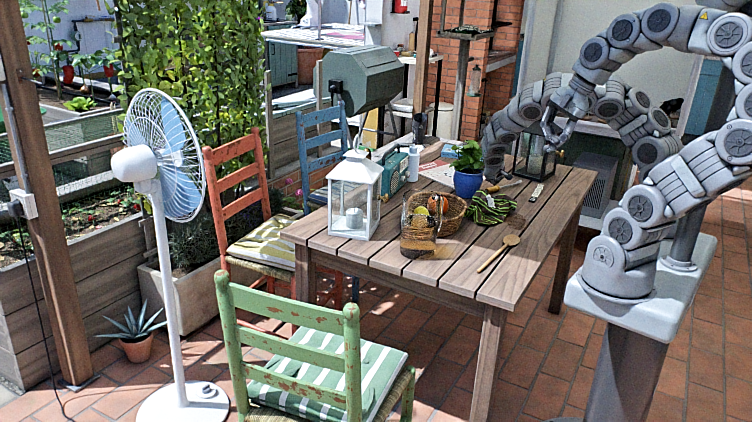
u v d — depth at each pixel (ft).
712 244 5.311
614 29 4.028
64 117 13.211
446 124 17.356
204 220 8.261
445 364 7.917
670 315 4.161
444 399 7.286
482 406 5.657
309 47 26.344
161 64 7.515
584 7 11.119
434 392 7.387
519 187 7.629
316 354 4.185
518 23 19.173
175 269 8.292
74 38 17.214
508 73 19.919
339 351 5.392
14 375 7.081
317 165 9.420
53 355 7.312
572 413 7.138
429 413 7.036
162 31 7.305
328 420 4.713
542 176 7.794
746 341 8.734
